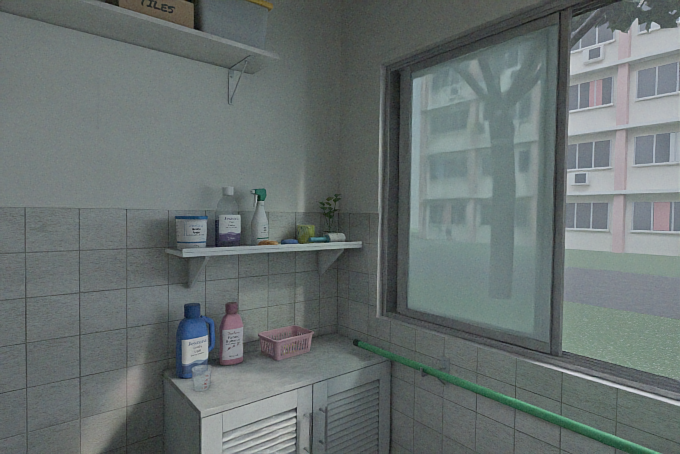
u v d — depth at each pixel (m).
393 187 1.938
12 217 1.298
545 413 1.187
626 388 1.157
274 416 1.464
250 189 1.823
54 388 1.383
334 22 2.095
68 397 1.409
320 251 2.054
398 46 1.808
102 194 1.456
